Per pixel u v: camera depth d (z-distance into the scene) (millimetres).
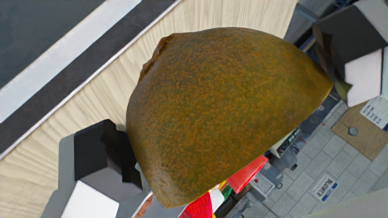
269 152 4793
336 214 53
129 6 146
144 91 84
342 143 4948
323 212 55
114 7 139
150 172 89
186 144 76
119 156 95
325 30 82
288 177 4812
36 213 309
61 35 130
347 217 52
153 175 88
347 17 81
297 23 4225
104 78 246
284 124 71
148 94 82
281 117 71
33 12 134
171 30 273
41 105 230
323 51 91
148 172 91
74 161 91
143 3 255
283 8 460
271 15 441
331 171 4822
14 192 257
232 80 73
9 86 125
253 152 71
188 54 80
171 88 78
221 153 73
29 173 255
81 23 132
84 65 239
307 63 83
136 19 250
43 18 133
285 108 71
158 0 255
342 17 82
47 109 229
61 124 244
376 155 4857
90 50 243
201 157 75
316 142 4965
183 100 76
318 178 4795
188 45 83
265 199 4722
